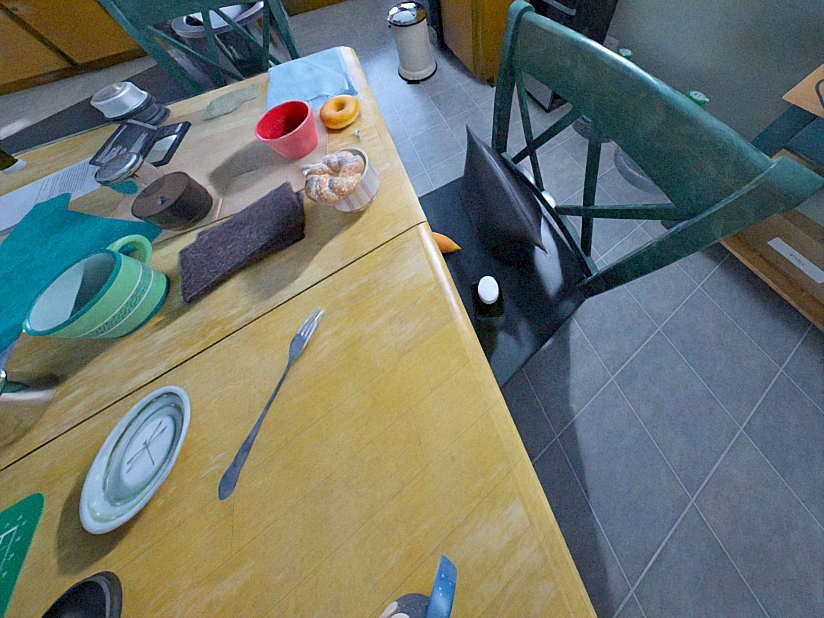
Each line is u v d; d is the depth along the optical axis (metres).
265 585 0.259
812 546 0.623
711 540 0.636
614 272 0.517
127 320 0.387
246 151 0.630
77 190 0.587
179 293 0.437
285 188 0.527
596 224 1.148
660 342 0.880
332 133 0.658
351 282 0.433
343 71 0.815
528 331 0.591
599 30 1.347
